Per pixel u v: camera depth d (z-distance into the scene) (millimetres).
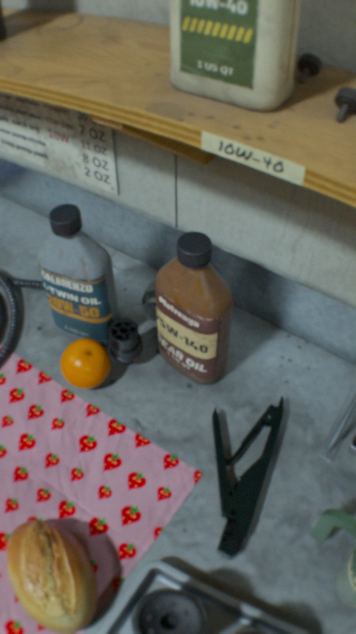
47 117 784
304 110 404
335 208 608
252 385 743
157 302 681
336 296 705
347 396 729
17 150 892
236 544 573
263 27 337
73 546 530
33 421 702
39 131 820
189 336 668
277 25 336
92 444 681
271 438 663
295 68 464
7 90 471
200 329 644
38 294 855
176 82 413
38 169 903
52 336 799
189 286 617
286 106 407
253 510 601
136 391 737
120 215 850
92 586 513
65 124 772
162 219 807
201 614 450
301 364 766
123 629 517
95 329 745
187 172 710
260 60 359
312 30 464
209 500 632
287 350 783
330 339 760
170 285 634
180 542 596
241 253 759
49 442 681
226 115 394
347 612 527
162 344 740
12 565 503
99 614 532
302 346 787
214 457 672
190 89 411
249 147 365
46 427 696
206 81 398
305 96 422
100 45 505
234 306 838
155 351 782
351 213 599
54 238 651
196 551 588
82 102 427
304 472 655
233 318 823
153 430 697
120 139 736
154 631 444
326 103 415
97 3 578
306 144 367
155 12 547
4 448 672
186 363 720
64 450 674
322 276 696
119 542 594
